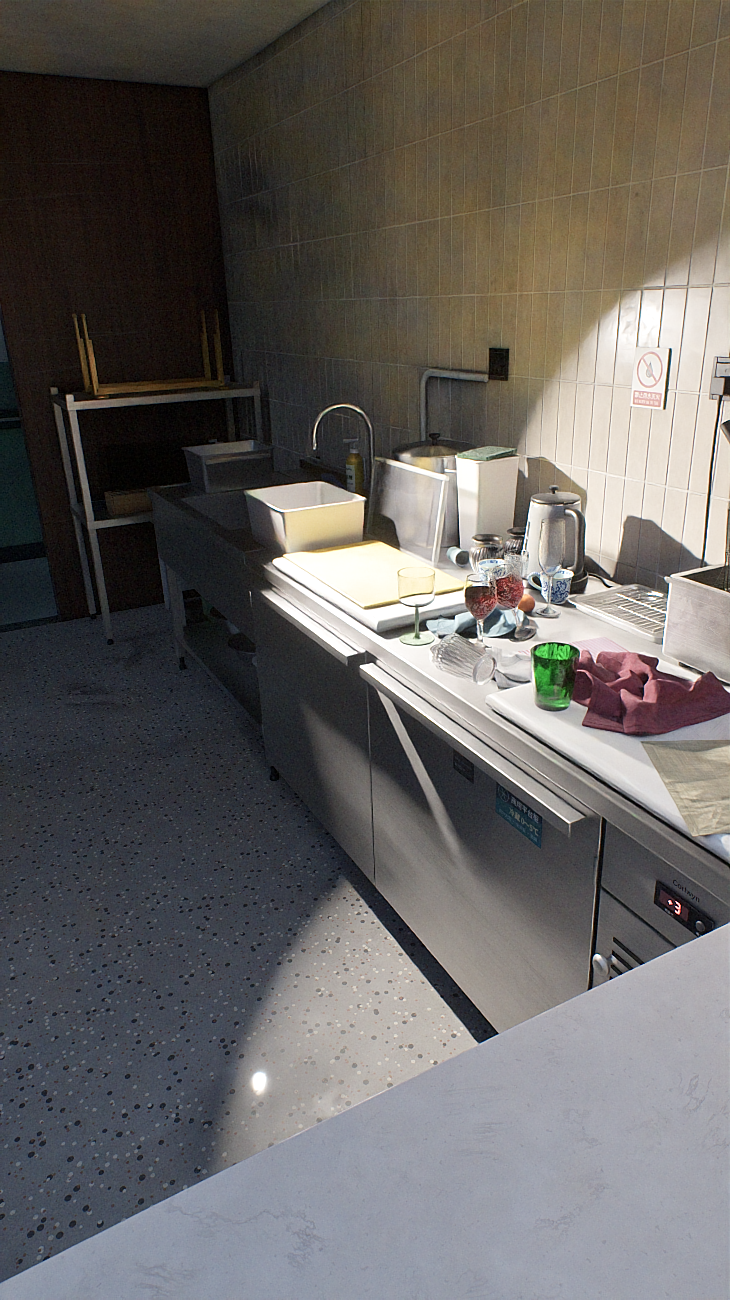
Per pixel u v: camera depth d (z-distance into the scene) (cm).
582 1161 62.6
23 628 428.4
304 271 339.0
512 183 220.9
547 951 147.8
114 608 446.4
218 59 343.2
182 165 393.3
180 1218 59.7
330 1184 61.5
